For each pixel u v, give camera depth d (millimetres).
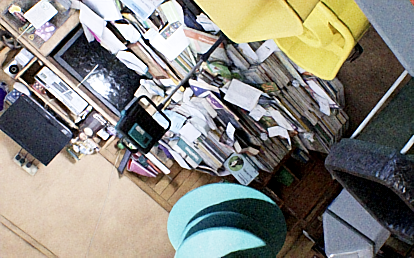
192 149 3753
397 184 1312
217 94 3318
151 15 3271
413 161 1322
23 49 3617
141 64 3581
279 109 3141
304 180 4470
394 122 1538
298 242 4977
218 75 3498
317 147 3398
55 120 3828
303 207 4502
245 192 121
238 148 3606
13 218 4069
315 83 2950
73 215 4235
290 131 3300
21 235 4087
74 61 3727
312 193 4518
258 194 122
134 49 3540
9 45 3589
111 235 4370
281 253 4988
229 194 121
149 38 3313
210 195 121
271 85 2985
